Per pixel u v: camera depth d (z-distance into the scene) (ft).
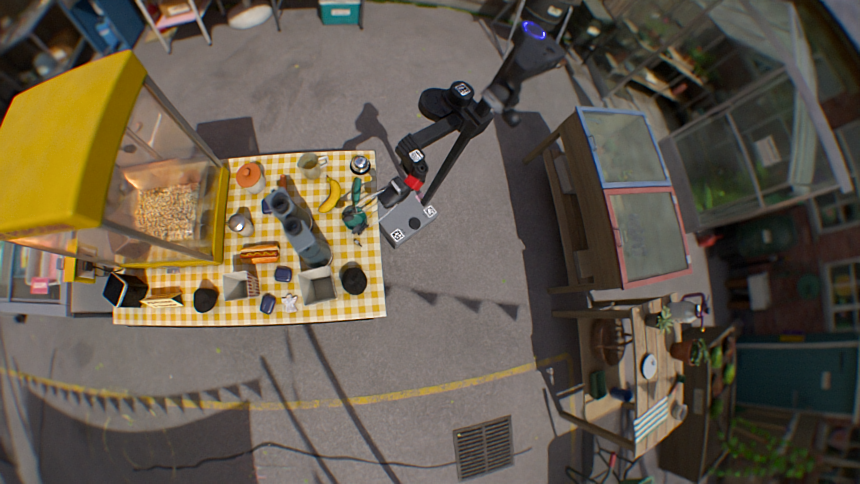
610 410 5.274
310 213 3.122
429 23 7.606
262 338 4.686
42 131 0.681
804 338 5.202
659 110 10.454
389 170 6.095
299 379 4.697
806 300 5.671
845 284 3.983
